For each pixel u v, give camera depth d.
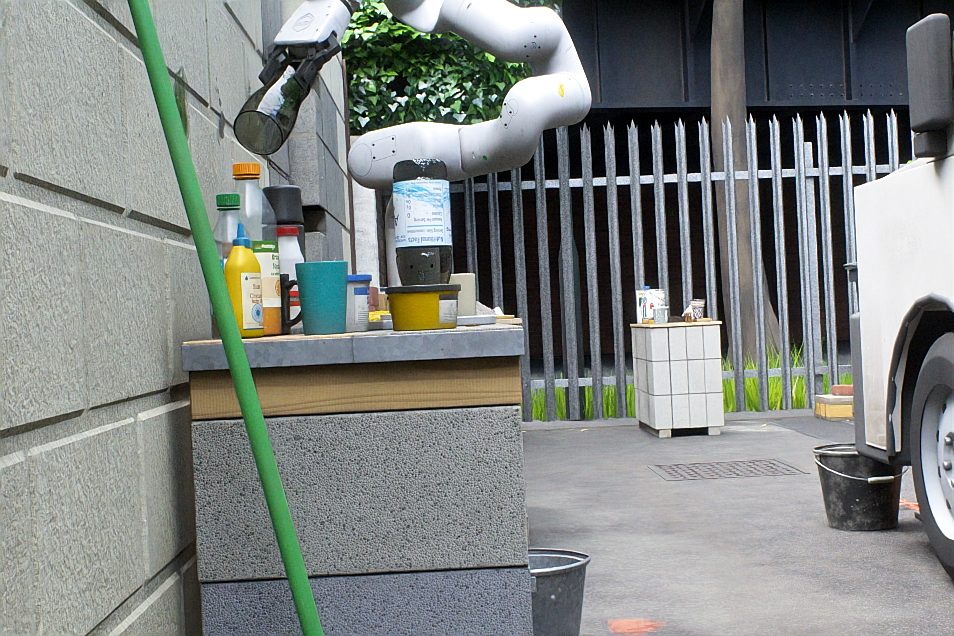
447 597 1.898
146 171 1.826
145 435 1.745
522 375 9.241
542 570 2.951
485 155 2.284
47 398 1.328
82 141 1.509
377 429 1.892
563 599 2.986
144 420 1.743
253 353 1.875
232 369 1.641
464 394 1.903
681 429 8.876
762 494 5.677
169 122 1.637
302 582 1.643
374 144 2.335
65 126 1.444
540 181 9.253
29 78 1.324
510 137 2.216
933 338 4.113
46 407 1.323
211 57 2.424
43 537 1.299
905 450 4.111
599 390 9.260
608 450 7.757
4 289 1.212
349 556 1.891
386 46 8.325
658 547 4.554
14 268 1.244
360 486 1.891
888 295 4.018
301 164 4.443
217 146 2.442
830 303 9.306
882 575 3.927
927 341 4.113
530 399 9.247
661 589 3.883
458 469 1.895
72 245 1.446
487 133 2.277
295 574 1.641
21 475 1.237
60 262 1.397
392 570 1.893
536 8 2.271
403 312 1.914
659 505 5.505
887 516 4.679
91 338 1.513
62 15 1.453
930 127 3.473
